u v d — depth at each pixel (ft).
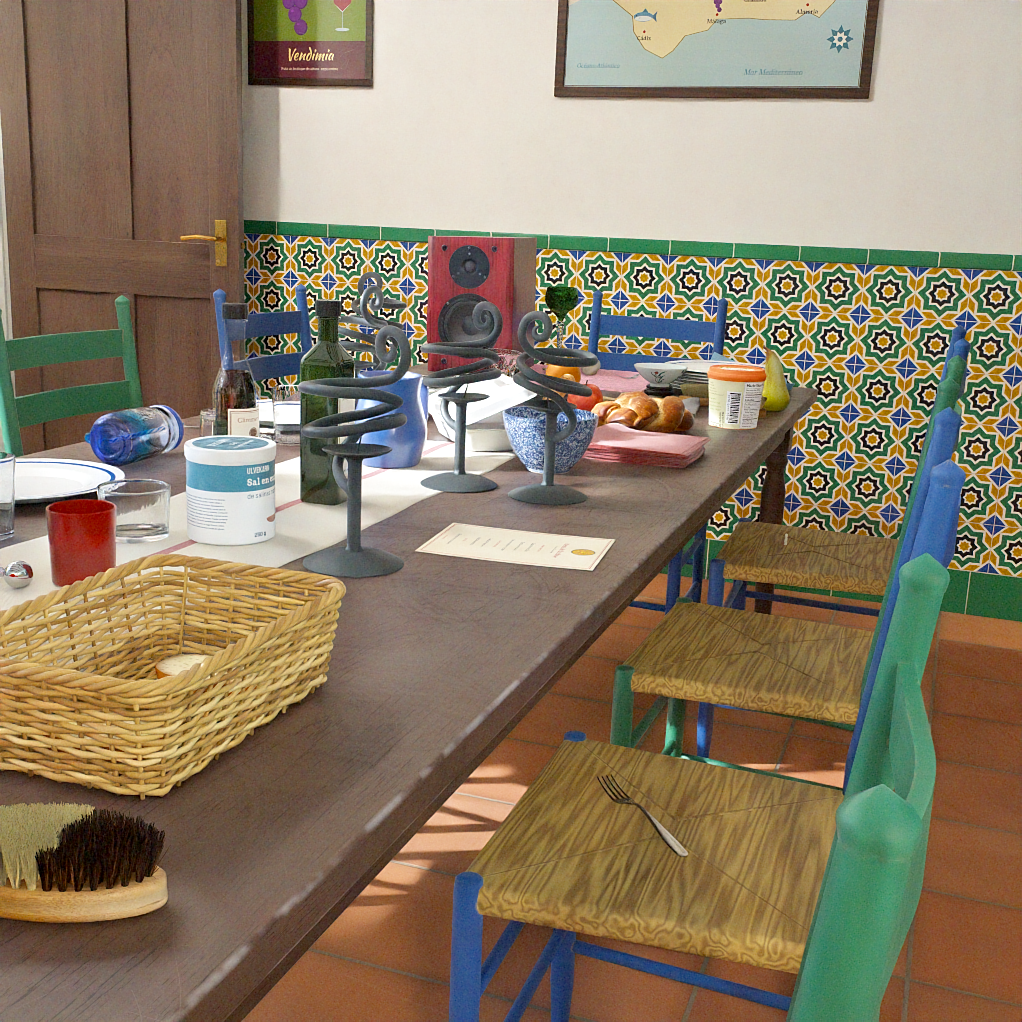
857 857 1.474
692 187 12.817
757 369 8.102
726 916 4.212
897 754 2.433
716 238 12.836
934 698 10.377
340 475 4.570
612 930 4.215
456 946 4.369
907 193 12.145
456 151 13.587
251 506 4.760
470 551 4.831
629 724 6.495
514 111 13.285
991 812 8.382
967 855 7.790
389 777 2.883
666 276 13.052
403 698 3.353
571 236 13.285
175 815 2.666
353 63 13.756
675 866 4.521
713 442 7.492
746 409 7.971
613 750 5.481
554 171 13.267
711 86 12.534
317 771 2.899
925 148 12.014
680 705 7.799
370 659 3.633
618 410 7.485
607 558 4.824
